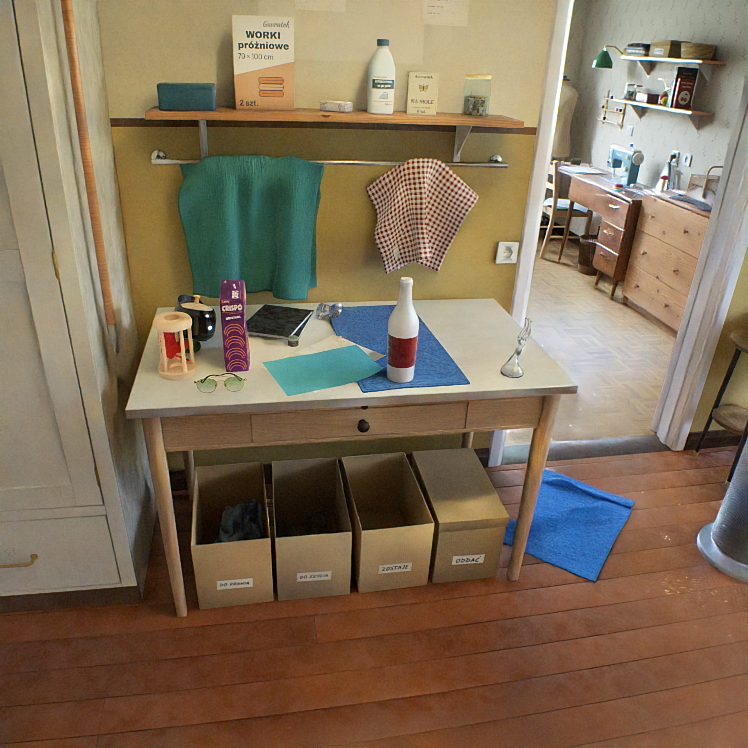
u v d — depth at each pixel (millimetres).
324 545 1925
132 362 2046
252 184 1886
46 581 1850
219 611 1955
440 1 1841
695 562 2230
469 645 1882
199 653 1812
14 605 1886
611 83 5265
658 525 2407
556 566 2193
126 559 1864
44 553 1800
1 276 1415
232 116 1712
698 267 2637
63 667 1739
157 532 2258
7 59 1216
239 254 1991
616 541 2318
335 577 1997
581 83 5748
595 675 1798
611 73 5253
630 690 1755
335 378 1708
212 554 1861
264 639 1869
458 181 2002
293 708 1672
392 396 1643
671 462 2795
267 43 1719
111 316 1610
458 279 2288
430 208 2057
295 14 1792
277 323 1984
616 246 4484
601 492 2563
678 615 2007
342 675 1772
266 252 2033
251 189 1893
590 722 1664
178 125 1876
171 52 1779
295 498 2318
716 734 1634
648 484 2642
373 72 1783
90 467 1694
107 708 1637
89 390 1588
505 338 2003
